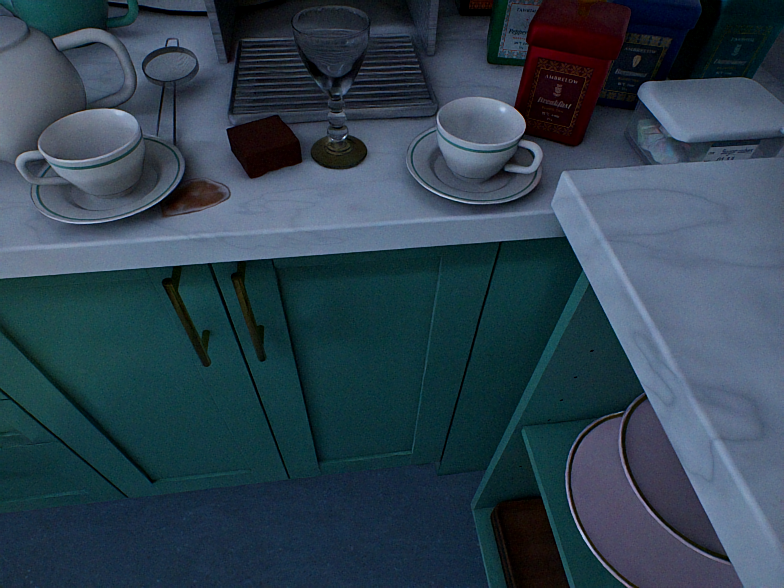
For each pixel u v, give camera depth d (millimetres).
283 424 918
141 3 806
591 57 497
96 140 504
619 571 611
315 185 521
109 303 621
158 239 467
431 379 858
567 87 530
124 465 967
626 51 578
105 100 555
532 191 522
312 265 615
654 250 357
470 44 738
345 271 631
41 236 464
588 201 390
